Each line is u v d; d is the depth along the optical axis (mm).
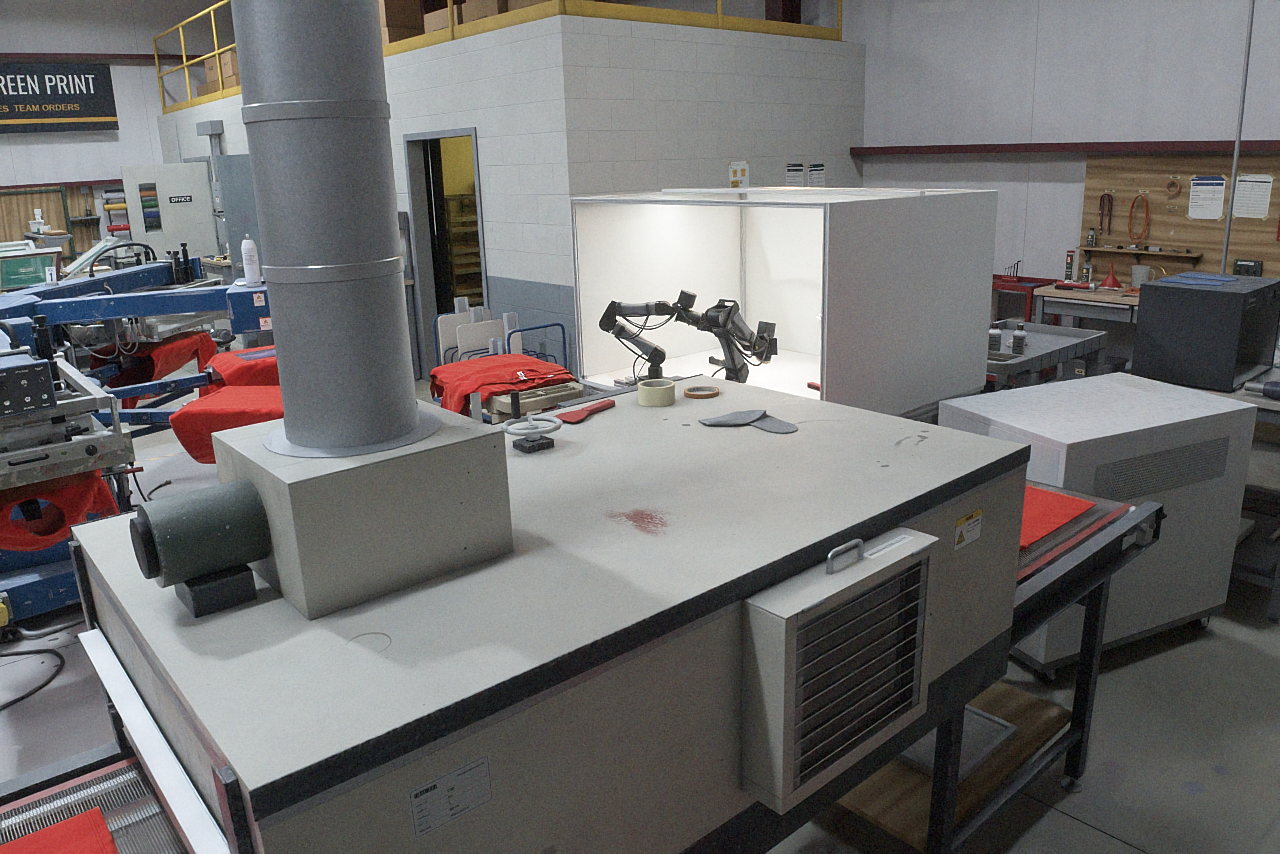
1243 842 2435
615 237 4293
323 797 969
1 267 7121
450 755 1071
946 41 7224
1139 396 3426
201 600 1278
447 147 9040
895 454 1886
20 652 3636
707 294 4759
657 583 1349
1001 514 1888
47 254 7223
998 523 1887
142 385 4529
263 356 4851
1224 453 3412
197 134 11307
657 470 1837
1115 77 6323
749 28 6921
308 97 1208
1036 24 6658
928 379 3646
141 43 12779
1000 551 1918
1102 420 3139
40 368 2596
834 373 3230
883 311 3355
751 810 1499
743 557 1427
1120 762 2802
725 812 1452
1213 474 3253
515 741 1133
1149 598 3278
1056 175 6795
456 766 1080
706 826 1426
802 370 4325
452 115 6972
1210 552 3362
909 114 7614
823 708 1428
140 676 1342
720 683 1379
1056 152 6757
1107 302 6022
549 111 6057
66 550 4016
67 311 4072
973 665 1940
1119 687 3201
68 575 3907
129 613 1296
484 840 1130
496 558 1451
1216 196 5946
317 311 1286
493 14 6951
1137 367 3798
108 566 1457
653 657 1270
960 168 7373
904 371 3521
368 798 1007
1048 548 2447
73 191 12565
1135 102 6260
